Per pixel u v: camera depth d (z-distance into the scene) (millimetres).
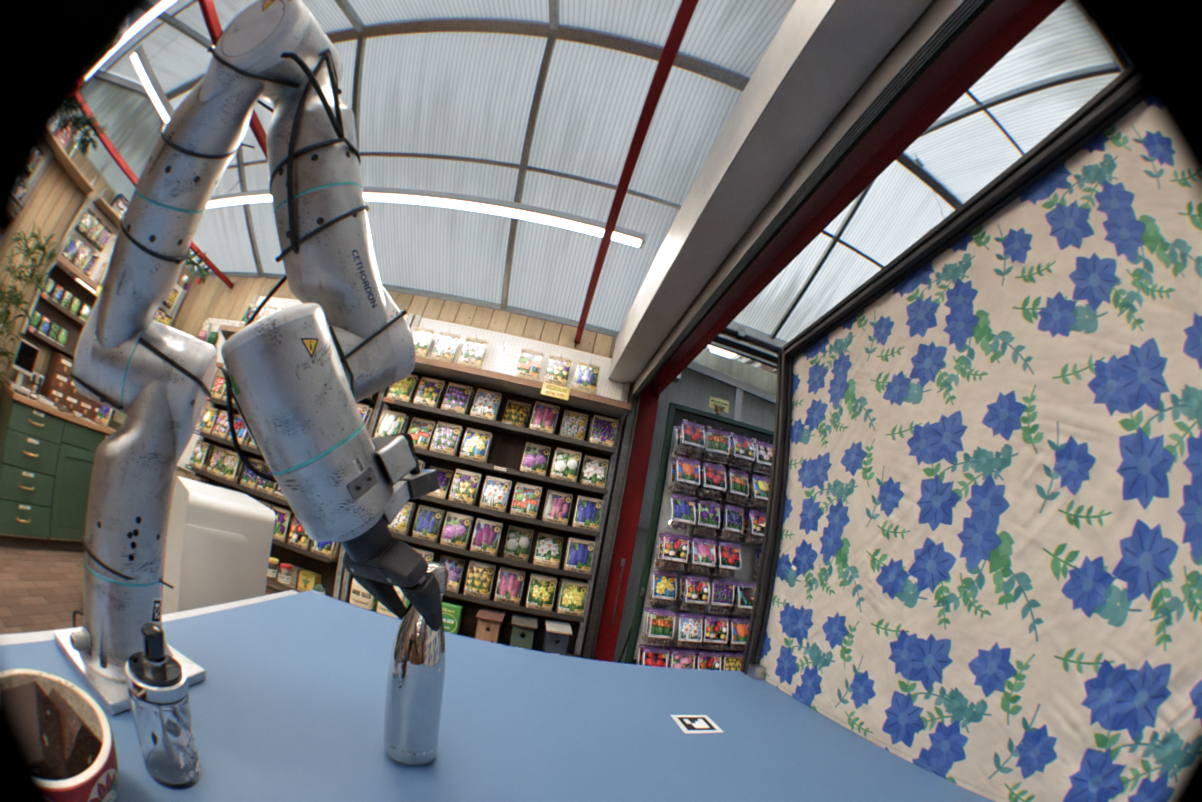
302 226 257
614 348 2537
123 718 114
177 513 868
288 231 256
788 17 493
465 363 2252
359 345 341
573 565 2145
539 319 2502
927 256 593
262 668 391
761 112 656
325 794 227
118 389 188
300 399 232
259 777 196
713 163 1004
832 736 565
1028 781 194
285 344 214
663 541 2179
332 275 295
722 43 1025
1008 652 332
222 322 1924
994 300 441
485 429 2293
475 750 418
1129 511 184
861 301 811
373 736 367
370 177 1685
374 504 298
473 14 957
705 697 777
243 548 995
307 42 140
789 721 650
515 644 1937
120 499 190
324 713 368
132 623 185
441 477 2155
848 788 377
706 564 2148
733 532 2254
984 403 472
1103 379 235
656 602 2159
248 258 1974
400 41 1032
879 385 762
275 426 225
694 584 2147
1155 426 145
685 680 888
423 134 1521
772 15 757
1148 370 151
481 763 391
